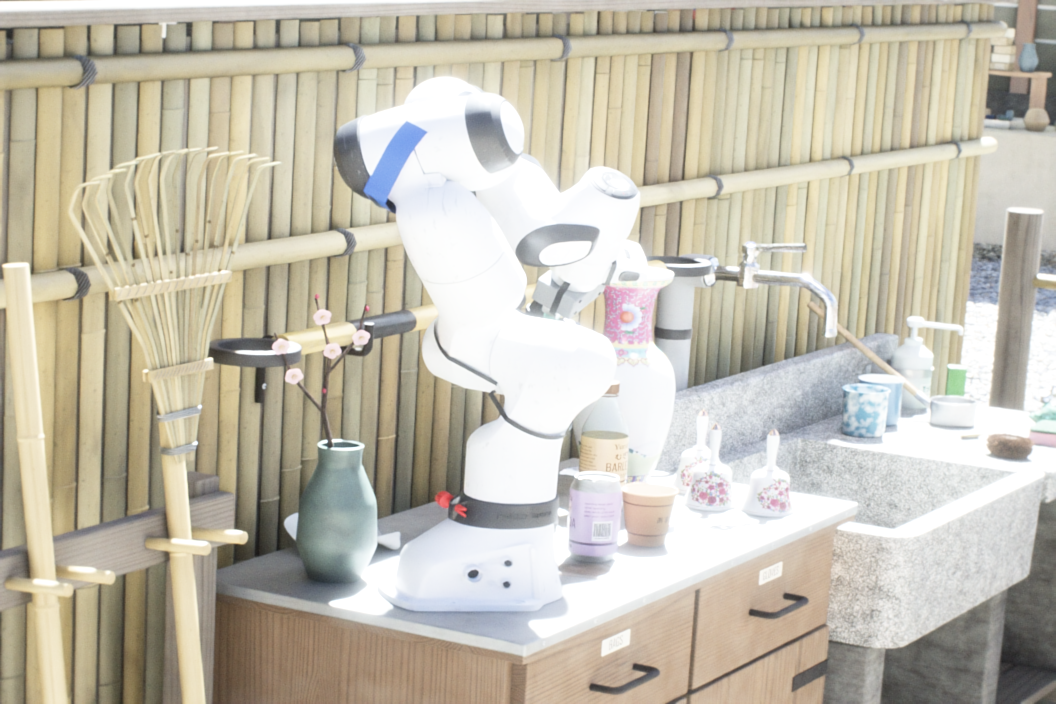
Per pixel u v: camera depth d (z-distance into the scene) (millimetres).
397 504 3810
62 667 2867
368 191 3032
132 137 3153
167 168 3226
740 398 4434
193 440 3052
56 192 3049
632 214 3415
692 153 4431
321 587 3240
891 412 4697
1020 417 4849
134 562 3022
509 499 3180
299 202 3477
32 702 3158
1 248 2997
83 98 3066
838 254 5035
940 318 5549
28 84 2943
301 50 3389
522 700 3092
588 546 3411
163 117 3210
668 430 3843
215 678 3299
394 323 3451
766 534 3621
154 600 3341
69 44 3031
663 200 4315
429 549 3187
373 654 3171
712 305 4601
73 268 3080
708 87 4445
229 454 3428
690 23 4355
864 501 4520
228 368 3400
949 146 5385
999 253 12977
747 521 3693
